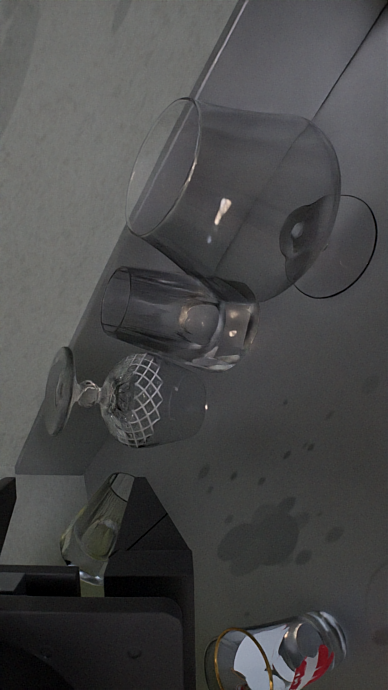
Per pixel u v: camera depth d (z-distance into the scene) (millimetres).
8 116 269
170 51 271
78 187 320
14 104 265
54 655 85
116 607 87
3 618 85
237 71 278
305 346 290
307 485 266
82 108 280
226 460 338
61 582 101
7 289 364
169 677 85
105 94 278
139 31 257
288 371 299
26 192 310
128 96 284
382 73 268
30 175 302
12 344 408
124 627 85
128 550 125
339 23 272
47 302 387
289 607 258
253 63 277
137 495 171
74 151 300
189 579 106
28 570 102
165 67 277
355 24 275
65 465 560
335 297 275
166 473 410
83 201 329
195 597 338
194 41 270
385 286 244
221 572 318
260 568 286
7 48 242
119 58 265
